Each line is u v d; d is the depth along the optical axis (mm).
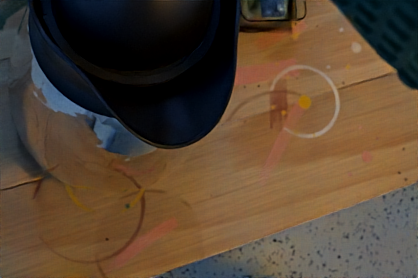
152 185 429
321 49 476
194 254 427
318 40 477
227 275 1193
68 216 414
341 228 1260
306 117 463
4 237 403
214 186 439
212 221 434
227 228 435
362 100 475
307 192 452
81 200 417
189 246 427
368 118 474
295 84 466
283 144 455
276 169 451
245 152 448
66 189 417
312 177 455
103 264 413
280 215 445
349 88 475
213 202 436
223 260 1197
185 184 434
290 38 472
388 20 55
